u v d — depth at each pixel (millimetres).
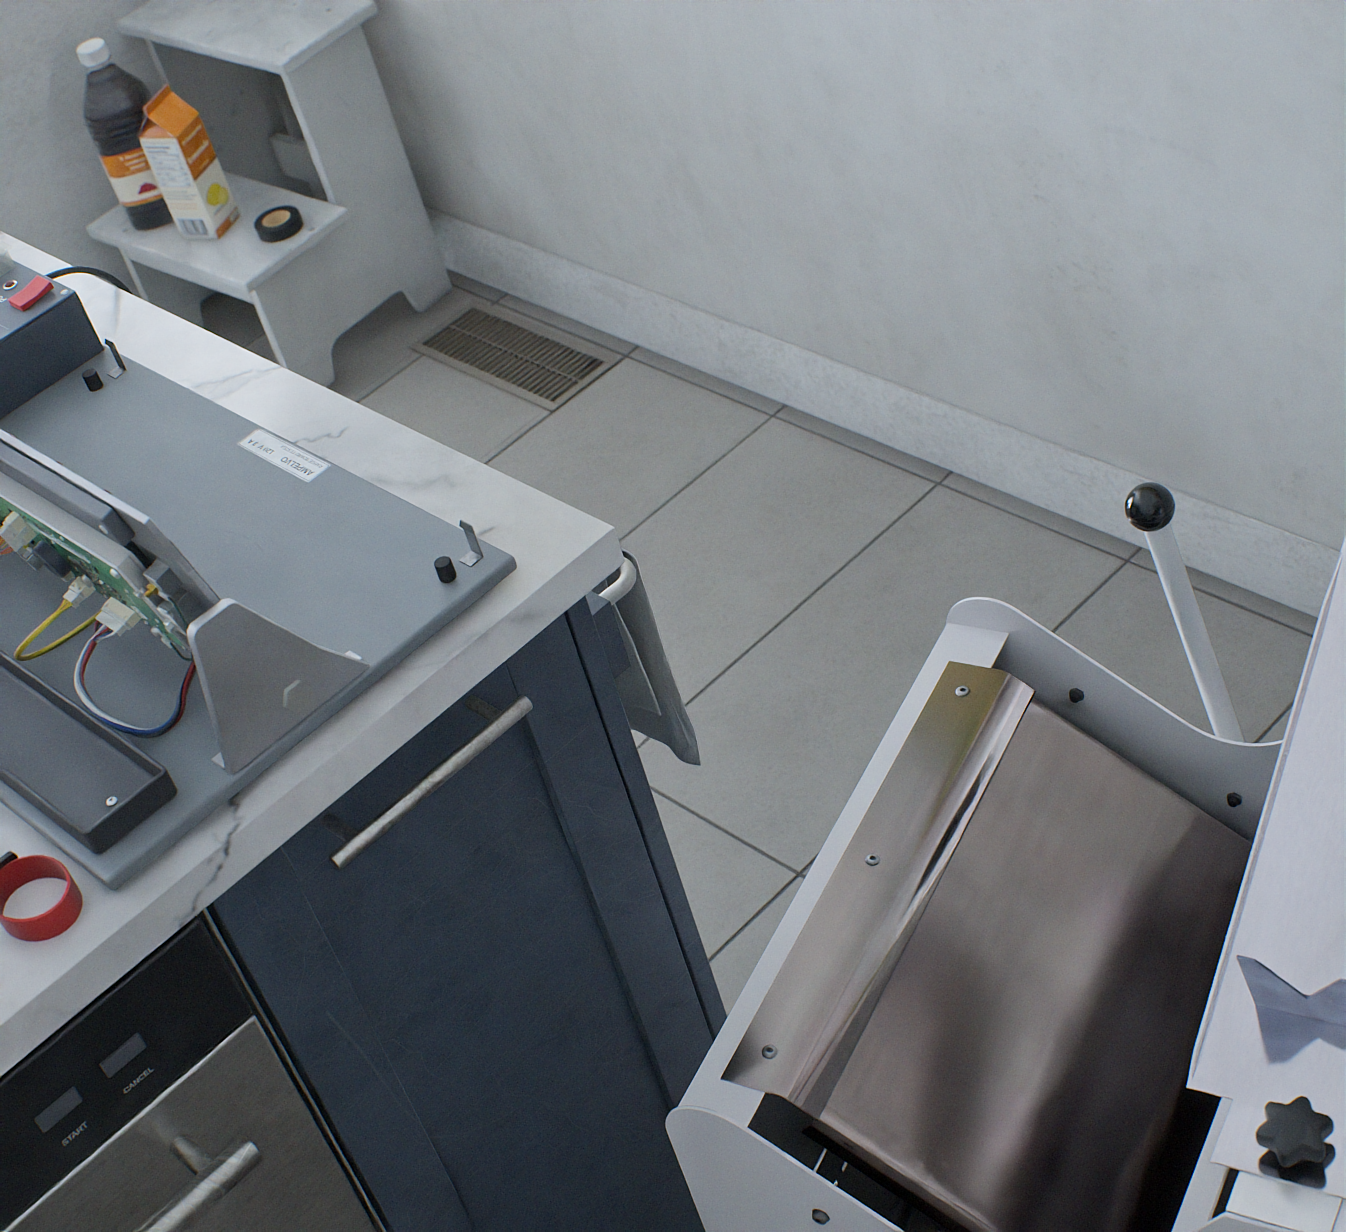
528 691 1540
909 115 2583
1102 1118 1654
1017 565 2777
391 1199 1634
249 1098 1487
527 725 1556
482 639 1453
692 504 3011
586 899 1683
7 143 3354
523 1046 1694
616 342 3341
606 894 1684
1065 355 2648
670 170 3001
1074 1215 1605
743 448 3078
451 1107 1659
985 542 2823
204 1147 1473
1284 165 2223
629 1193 1867
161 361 1791
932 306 2774
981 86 2466
